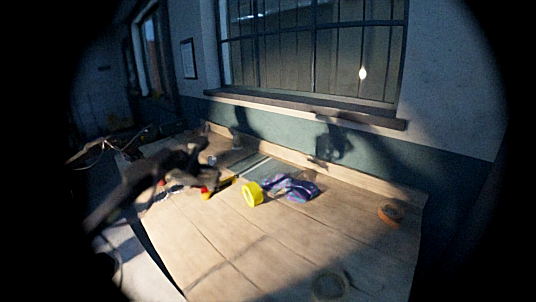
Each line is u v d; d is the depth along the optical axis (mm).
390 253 486
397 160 678
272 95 1032
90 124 3524
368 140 730
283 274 450
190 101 1633
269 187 803
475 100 453
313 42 863
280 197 749
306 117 887
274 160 1032
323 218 639
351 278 429
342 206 691
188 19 1264
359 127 738
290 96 996
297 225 613
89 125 3639
